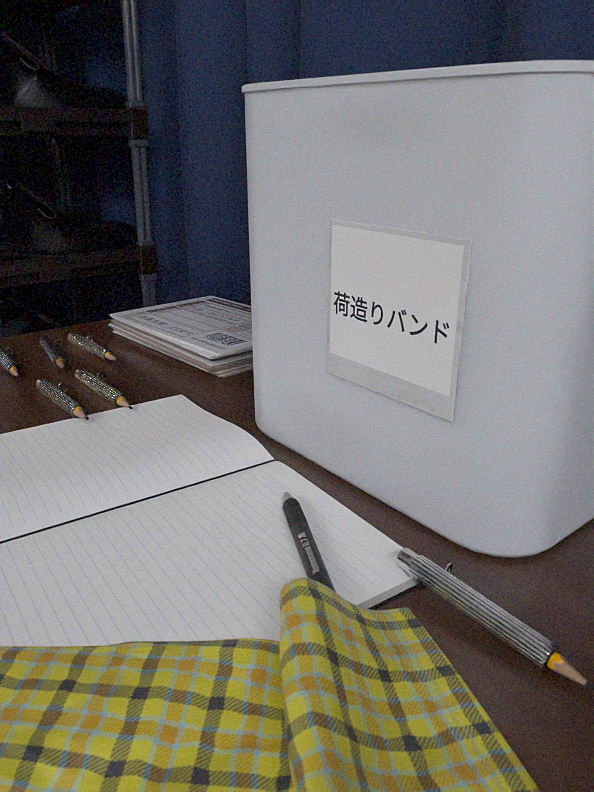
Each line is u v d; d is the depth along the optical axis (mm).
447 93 299
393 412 379
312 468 453
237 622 299
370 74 330
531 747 245
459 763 237
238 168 828
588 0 436
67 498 394
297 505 376
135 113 858
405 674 274
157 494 412
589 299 301
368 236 357
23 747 232
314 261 402
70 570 332
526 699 267
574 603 323
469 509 352
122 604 309
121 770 230
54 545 353
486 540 352
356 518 382
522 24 453
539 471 332
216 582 326
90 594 315
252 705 259
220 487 414
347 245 372
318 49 588
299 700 228
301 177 392
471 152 297
